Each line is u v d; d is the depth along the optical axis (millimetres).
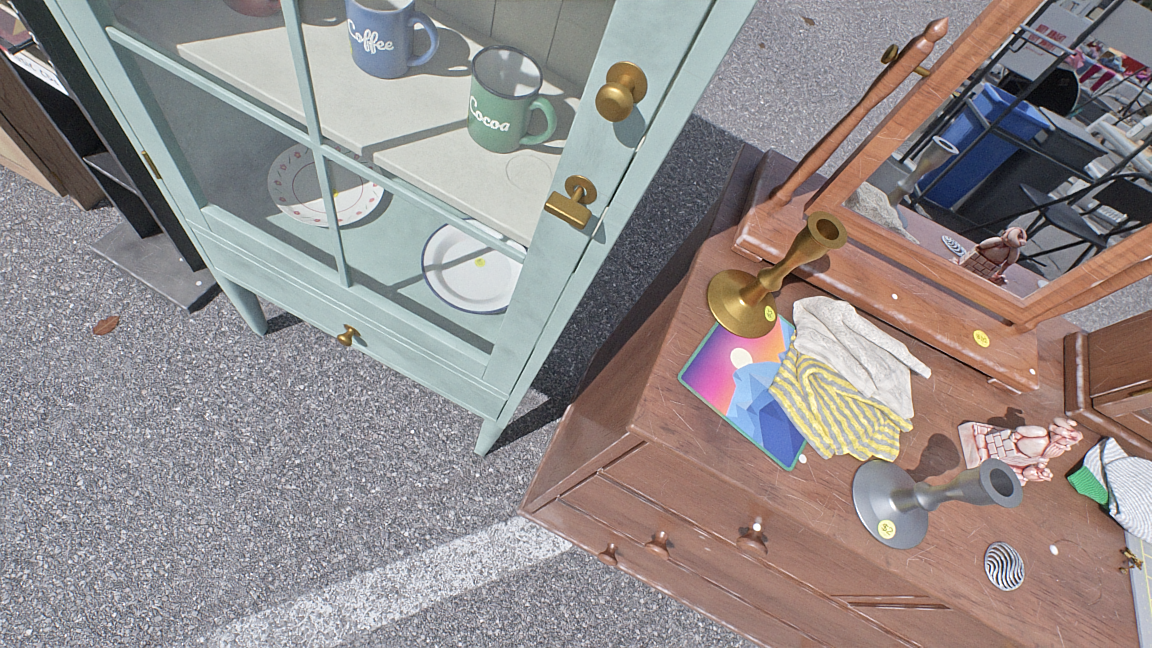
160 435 1185
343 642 1106
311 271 854
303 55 483
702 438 556
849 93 2375
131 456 1155
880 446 594
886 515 556
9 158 1235
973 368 690
